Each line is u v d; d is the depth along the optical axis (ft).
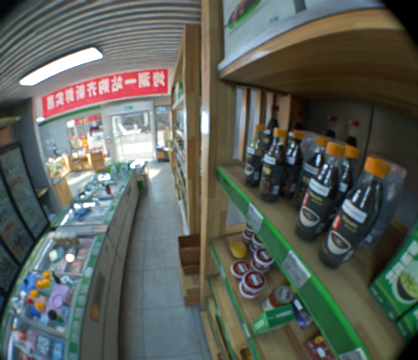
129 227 8.043
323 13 0.172
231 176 1.548
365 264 0.450
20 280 1.951
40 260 3.147
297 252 0.651
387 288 0.207
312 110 1.653
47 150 16.425
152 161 21.245
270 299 1.210
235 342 1.722
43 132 14.951
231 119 1.631
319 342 0.697
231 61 1.009
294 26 0.342
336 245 0.465
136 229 8.687
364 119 0.908
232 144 1.779
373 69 0.244
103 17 1.650
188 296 4.266
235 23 0.792
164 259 6.837
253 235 2.051
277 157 0.915
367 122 0.880
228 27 0.910
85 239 4.605
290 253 0.678
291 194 1.082
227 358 1.937
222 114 1.584
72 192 12.793
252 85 1.530
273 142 1.554
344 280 0.429
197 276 4.451
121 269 5.553
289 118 1.772
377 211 0.386
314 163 0.796
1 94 1.896
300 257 0.612
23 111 4.540
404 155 0.497
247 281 1.409
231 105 1.552
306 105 1.734
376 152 0.852
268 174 0.987
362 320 0.212
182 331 3.823
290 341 0.899
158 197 12.169
